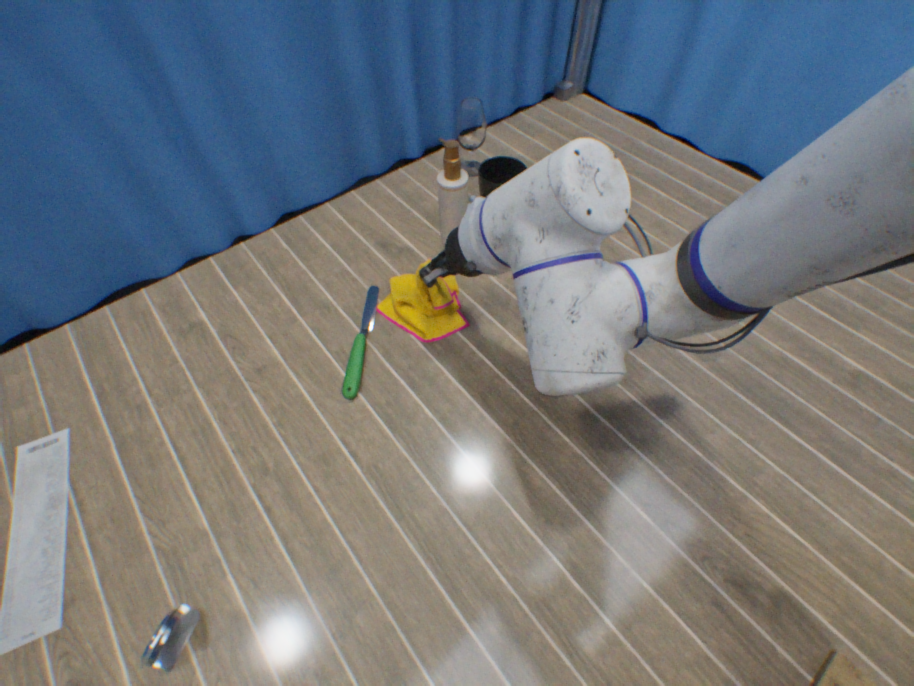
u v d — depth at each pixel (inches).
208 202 32.72
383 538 22.94
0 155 24.49
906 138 9.21
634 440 25.86
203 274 33.92
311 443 25.97
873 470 24.69
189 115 28.51
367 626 20.73
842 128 10.86
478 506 23.81
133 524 23.47
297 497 24.18
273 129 32.66
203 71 27.42
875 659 19.81
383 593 21.50
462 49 38.65
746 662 19.80
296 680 19.60
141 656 20.17
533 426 26.43
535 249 18.06
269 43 28.81
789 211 12.15
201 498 24.21
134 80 25.54
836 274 12.59
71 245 29.40
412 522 23.37
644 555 22.34
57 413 27.27
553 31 44.37
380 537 22.97
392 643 20.35
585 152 16.65
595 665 19.80
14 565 22.37
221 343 30.17
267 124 32.20
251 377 28.60
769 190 12.94
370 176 48.11
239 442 26.05
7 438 26.35
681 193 38.94
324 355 29.52
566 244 17.65
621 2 41.55
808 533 22.85
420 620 20.85
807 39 33.21
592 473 24.77
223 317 31.47
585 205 16.32
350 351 29.68
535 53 43.94
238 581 21.87
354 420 26.78
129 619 21.00
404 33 34.09
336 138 36.22
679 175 40.44
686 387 27.83
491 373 28.58
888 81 30.48
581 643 20.27
